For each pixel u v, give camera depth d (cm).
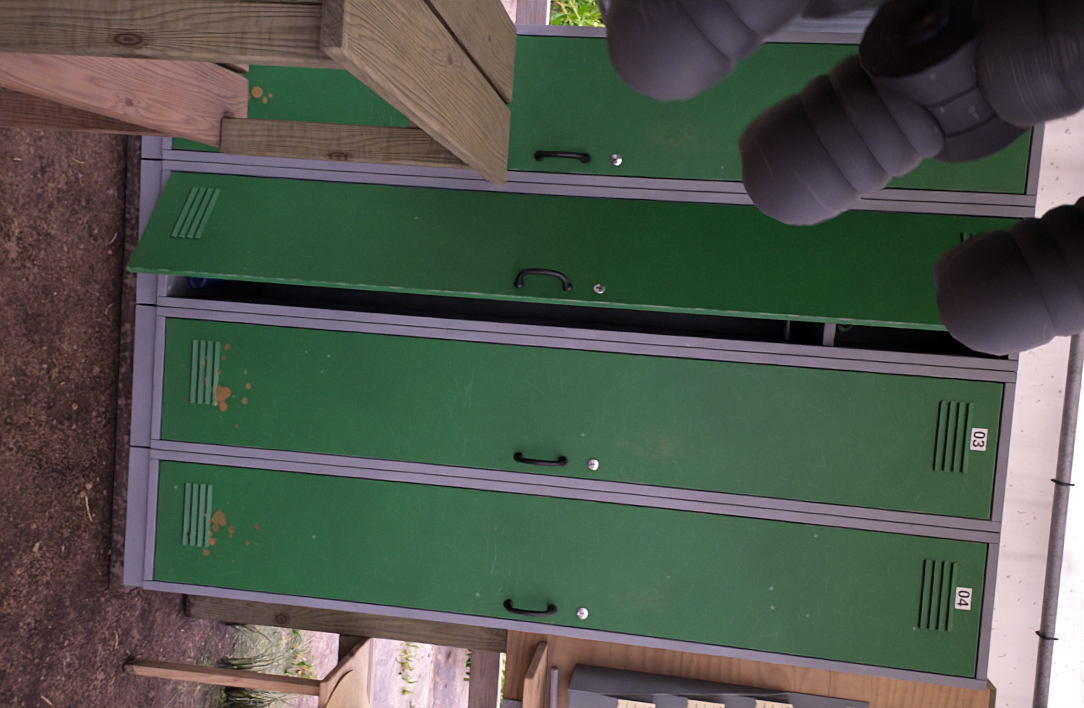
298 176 208.8
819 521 197.6
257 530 215.0
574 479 204.3
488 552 207.9
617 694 227.5
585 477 203.9
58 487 203.6
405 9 105.9
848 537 197.0
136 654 238.6
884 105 10.4
